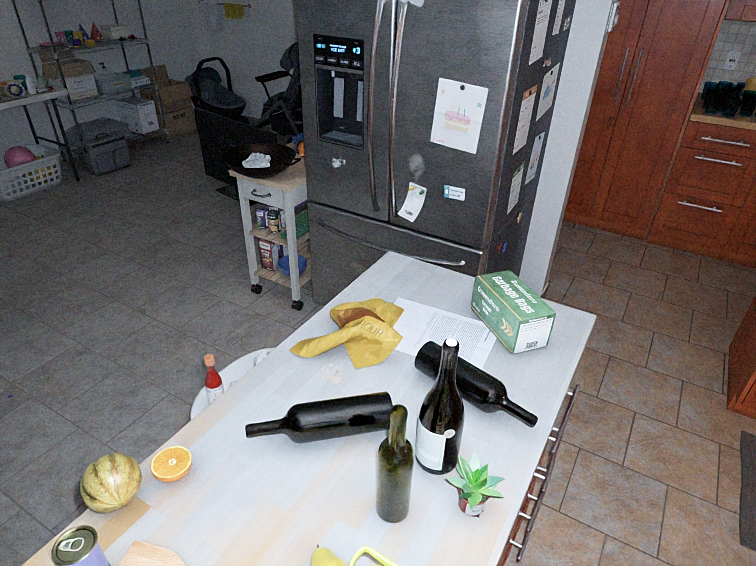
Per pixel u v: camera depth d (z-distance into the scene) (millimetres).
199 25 5572
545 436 1072
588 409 2370
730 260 3485
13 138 4388
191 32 5568
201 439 1049
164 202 4099
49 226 3732
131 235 3644
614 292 3166
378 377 1206
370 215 2366
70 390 2406
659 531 1885
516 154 2140
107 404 2340
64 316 2866
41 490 1975
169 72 5484
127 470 897
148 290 3089
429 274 1579
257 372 1212
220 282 3175
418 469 999
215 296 3052
